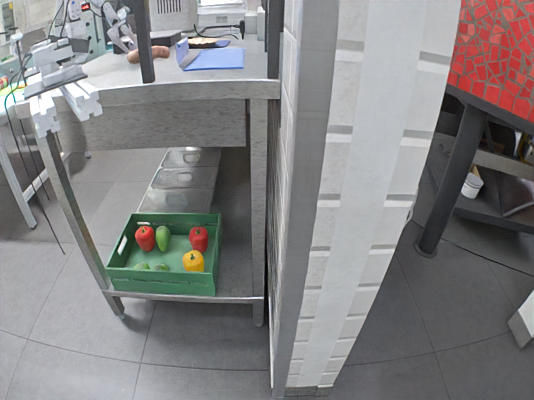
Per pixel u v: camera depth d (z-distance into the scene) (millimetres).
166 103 698
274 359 765
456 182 1149
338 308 578
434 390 860
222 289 1018
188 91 574
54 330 1018
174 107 705
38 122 353
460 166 1107
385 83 321
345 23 283
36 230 1504
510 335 976
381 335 1069
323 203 423
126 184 1901
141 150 2297
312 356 705
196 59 745
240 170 1653
